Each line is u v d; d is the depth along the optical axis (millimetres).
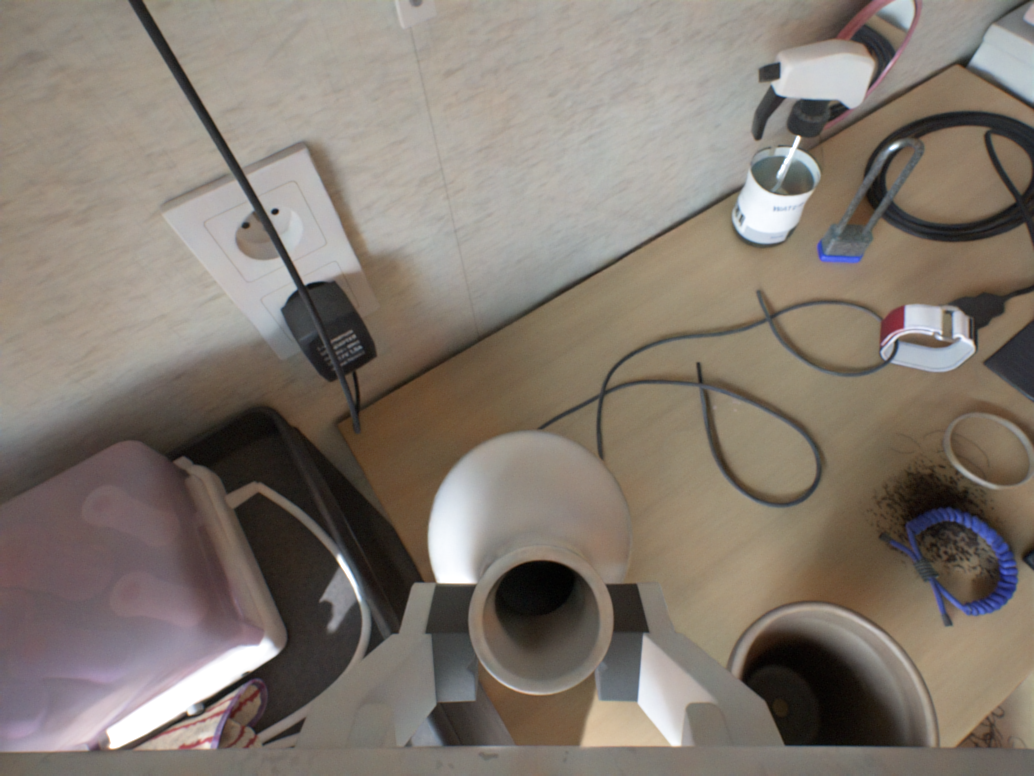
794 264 612
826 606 369
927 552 477
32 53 245
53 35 244
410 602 125
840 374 548
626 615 122
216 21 272
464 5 333
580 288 609
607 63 426
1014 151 670
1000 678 435
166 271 350
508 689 444
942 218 631
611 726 431
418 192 414
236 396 464
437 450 534
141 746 364
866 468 510
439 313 534
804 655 419
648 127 506
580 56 407
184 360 408
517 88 396
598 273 618
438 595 128
